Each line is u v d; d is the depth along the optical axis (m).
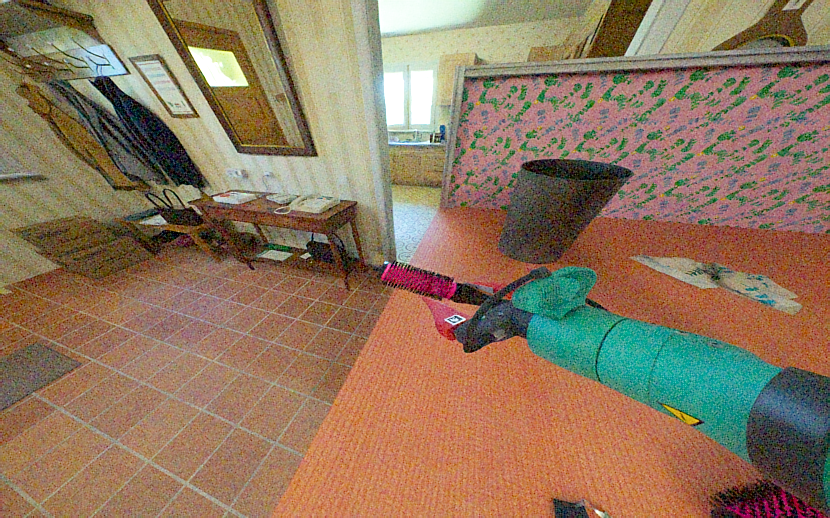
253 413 0.974
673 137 0.661
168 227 1.762
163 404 1.007
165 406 1.000
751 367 0.110
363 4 0.770
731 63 0.523
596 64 0.579
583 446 0.269
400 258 2.039
